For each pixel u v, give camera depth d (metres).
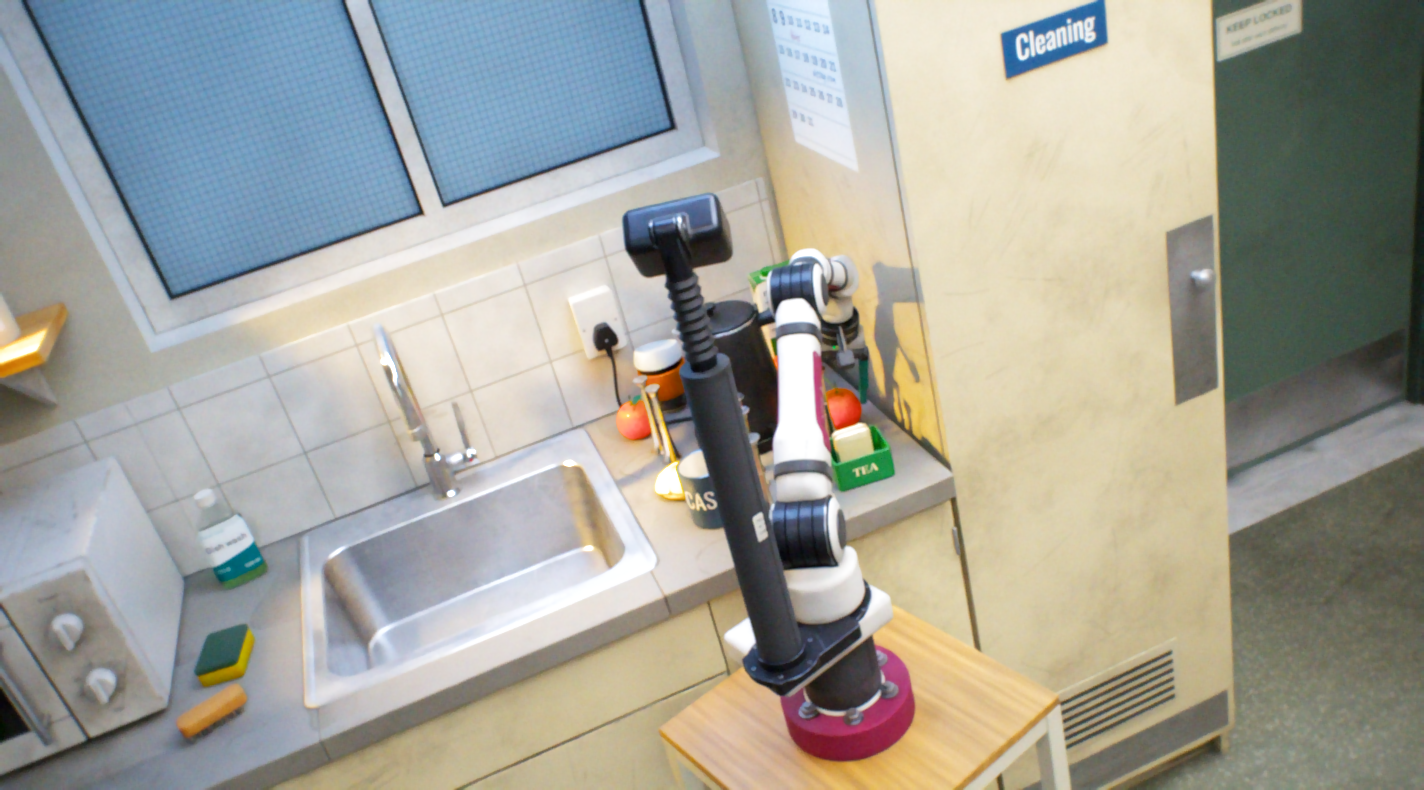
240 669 1.726
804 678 1.327
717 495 1.236
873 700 1.464
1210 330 1.845
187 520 1.990
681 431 2.054
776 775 1.462
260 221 1.954
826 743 1.446
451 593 2.075
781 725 1.535
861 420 1.939
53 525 1.692
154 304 1.929
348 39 1.891
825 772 1.447
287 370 1.948
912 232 1.602
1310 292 2.887
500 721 1.676
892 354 1.840
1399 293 2.989
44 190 1.736
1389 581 2.604
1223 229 2.721
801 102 1.816
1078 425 1.833
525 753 1.712
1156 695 2.140
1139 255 1.743
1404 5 2.643
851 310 1.769
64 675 1.612
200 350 1.899
